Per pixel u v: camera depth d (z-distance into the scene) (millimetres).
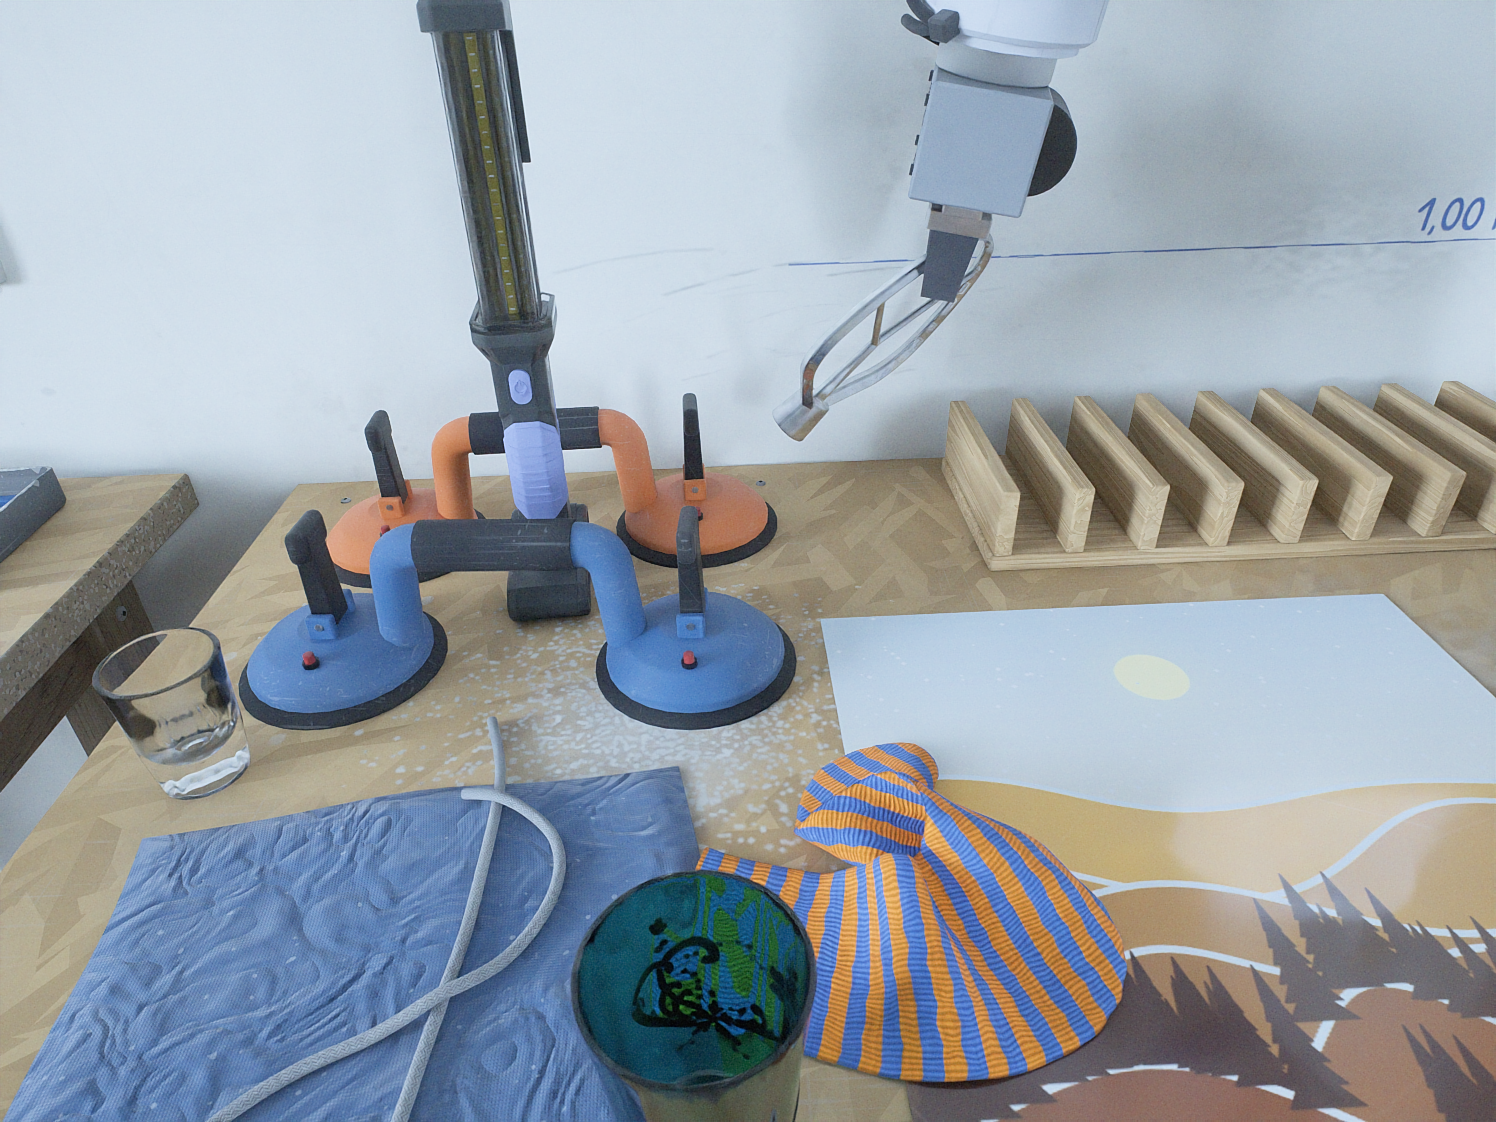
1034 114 472
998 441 777
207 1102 346
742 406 751
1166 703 516
